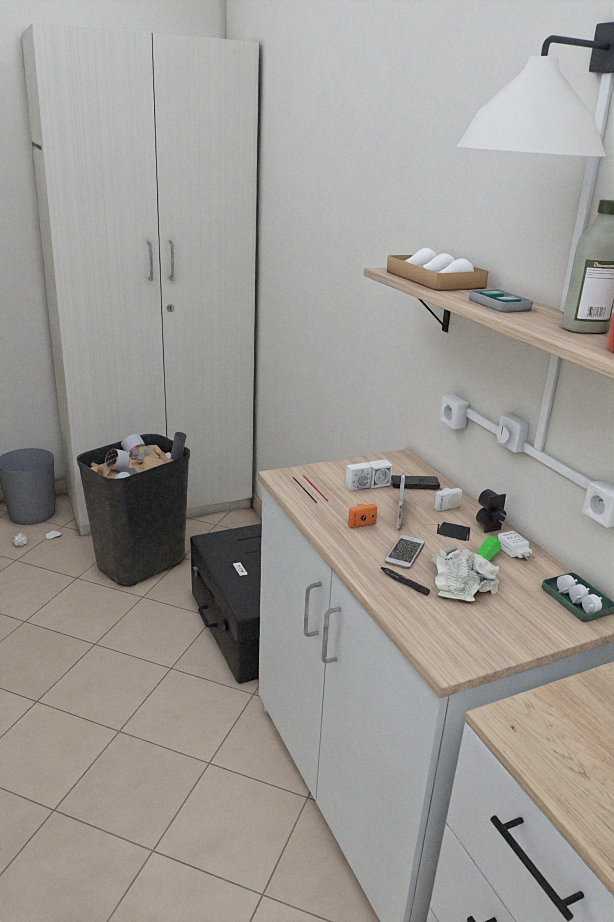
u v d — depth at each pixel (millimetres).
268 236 2873
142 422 3068
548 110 1163
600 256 1244
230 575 2510
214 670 2446
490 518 1671
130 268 2790
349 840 1714
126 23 2841
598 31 1269
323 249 2442
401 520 1724
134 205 2702
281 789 2017
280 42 2526
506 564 1569
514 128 1173
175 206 2766
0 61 2718
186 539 3200
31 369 3235
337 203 2305
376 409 2257
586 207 1367
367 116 2064
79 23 2775
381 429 2245
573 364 1470
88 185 2607
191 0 2903
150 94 2570
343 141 2213
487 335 1709
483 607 1422
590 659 1387
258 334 3130
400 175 1952
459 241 1757
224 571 2531
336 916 1692
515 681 1310
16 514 3220
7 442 3322
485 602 1438
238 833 1883
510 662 1277
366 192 2130
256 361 3199
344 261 2316
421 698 1297
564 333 1300
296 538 1761
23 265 3047
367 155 2095
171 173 2711
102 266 2743
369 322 2221
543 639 1339
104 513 2722
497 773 1104
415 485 1871
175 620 2680
